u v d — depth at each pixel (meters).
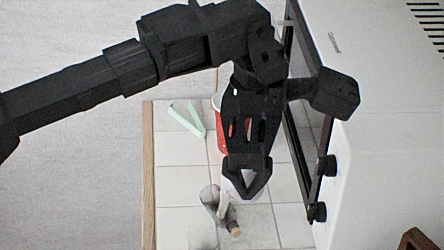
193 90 1.301
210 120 1.249
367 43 1.013
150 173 1.123
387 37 1.030
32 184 1.423
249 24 0.579
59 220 1.503
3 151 0.515
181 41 0.565
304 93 0.636
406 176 0.841
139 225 1.540
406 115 0.869
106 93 0.551
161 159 1.154
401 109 0.879
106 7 1.165
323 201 0.927
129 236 1.561
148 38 0.562
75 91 0.538
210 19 0.578
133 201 1.486
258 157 0.612
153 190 1.092
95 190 1.452
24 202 1.455
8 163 1.377
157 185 1.102
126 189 1.460
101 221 1.518
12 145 0.524
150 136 1.202
